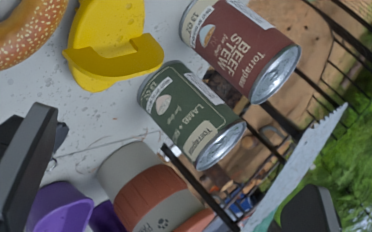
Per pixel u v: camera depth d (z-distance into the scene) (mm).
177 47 354
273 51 268
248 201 7251
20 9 171
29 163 66
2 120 246
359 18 1402
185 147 331
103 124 363
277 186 930
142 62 233
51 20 178
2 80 219
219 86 1089
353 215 9799
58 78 263
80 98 303
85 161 394
